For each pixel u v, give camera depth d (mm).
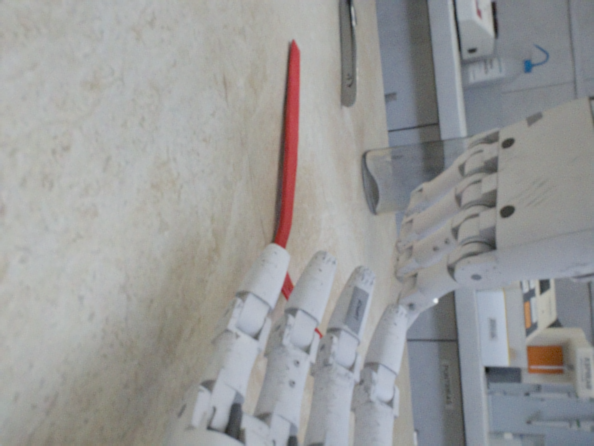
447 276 190
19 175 122
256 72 265
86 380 137
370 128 547
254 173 252
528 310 946
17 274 119
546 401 1267
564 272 163
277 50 297
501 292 755
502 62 1204
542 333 1006
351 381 166
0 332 114
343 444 146
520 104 1287
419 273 207
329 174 380
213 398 128
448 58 698
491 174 195
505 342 756
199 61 209
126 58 164
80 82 144
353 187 450
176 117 190
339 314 182
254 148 255
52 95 133
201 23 213
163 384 169
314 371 170
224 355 140
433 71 736
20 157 122
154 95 177
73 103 140
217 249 211
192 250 193
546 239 159
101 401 142
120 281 153
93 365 140
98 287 144
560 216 157
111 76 156
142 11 174
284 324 165
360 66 523
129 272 158
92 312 141
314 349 164
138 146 167
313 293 174
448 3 690
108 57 156
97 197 147
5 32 121
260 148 262
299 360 156
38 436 121
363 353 438
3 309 115
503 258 169
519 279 173
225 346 143
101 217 148
